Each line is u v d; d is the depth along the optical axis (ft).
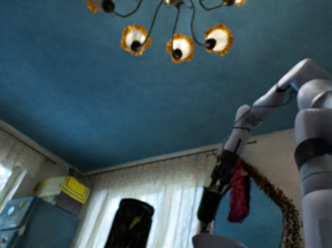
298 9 6.280
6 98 11.081
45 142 13.157
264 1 6.283
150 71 8.479
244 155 9.713
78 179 14.735
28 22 8.051
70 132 12.064
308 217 1.536
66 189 11.729
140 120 10.437
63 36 8.163
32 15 7.840
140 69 8.501
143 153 12.198
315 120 1.794
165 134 10.795
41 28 8.113
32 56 9.040
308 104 2.315
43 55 8.905
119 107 10.100
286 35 6.779
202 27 7.036
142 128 10.799
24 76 9.863
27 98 10.808
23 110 11.485
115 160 13.176
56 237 10.994
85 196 12.396
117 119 10.680
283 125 9.114
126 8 7.072
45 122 11.847
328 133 1.754
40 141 13.175
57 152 13.685
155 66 8.290
